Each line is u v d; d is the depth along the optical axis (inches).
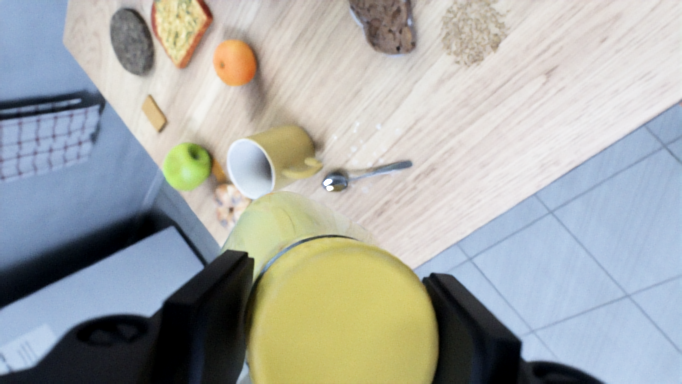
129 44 26.36
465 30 15.32
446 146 17.29
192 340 2.45
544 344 48.89
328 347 2.89
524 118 15.22
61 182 59.60
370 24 16.77
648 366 43.03
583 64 13.63
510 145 15.83
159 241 80.40
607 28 12.96
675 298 39.50
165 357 2.33
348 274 2.98
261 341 2.78
